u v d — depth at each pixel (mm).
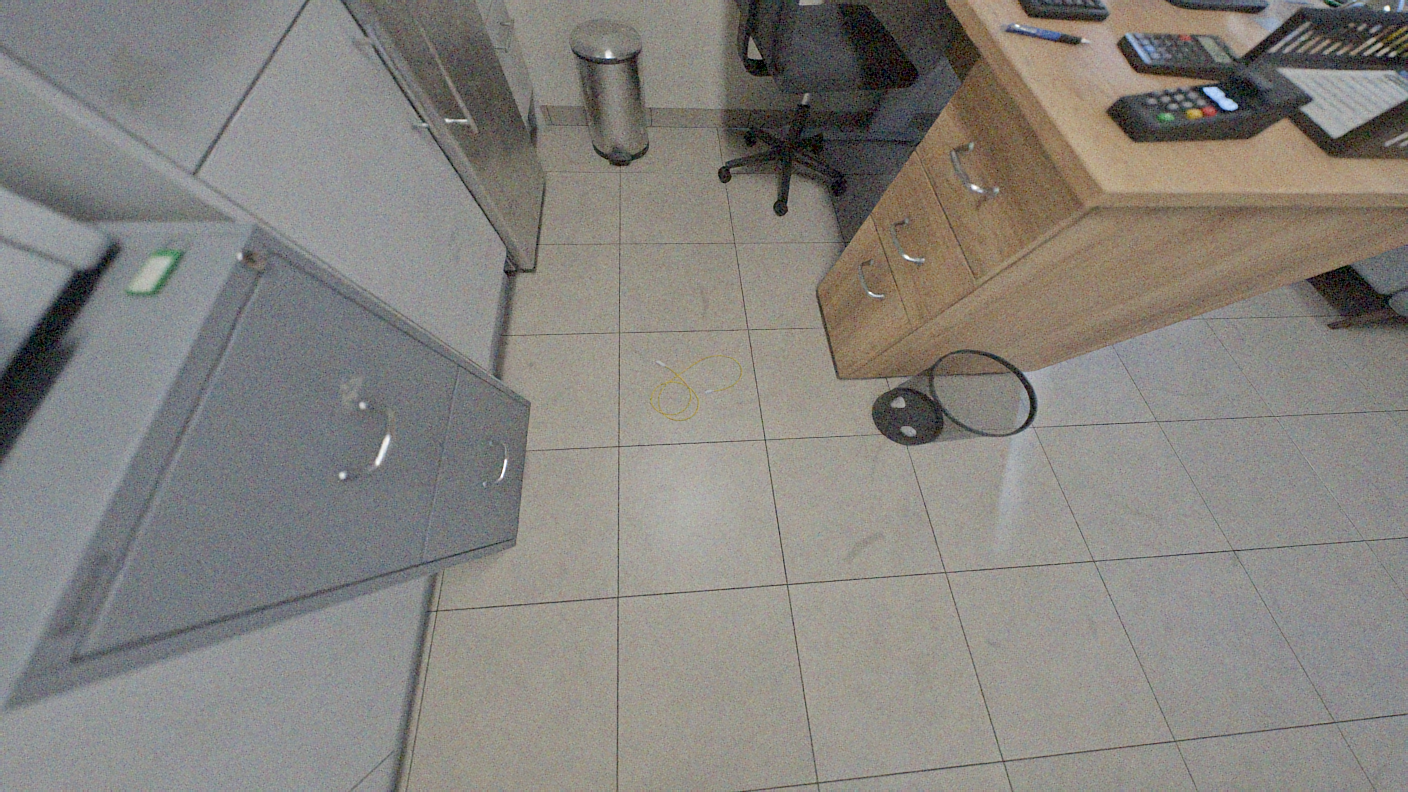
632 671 793
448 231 753
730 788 728
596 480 946
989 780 754
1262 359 1212
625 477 953
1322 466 1071
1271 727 815
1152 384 1151
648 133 1493
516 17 1147
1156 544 958
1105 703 816
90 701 329
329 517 405
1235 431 1101
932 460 1015
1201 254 543
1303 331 1268
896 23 1215
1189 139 436
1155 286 631
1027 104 476
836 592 874
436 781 709
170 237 332
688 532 909
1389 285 1150
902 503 965
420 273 659
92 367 281
